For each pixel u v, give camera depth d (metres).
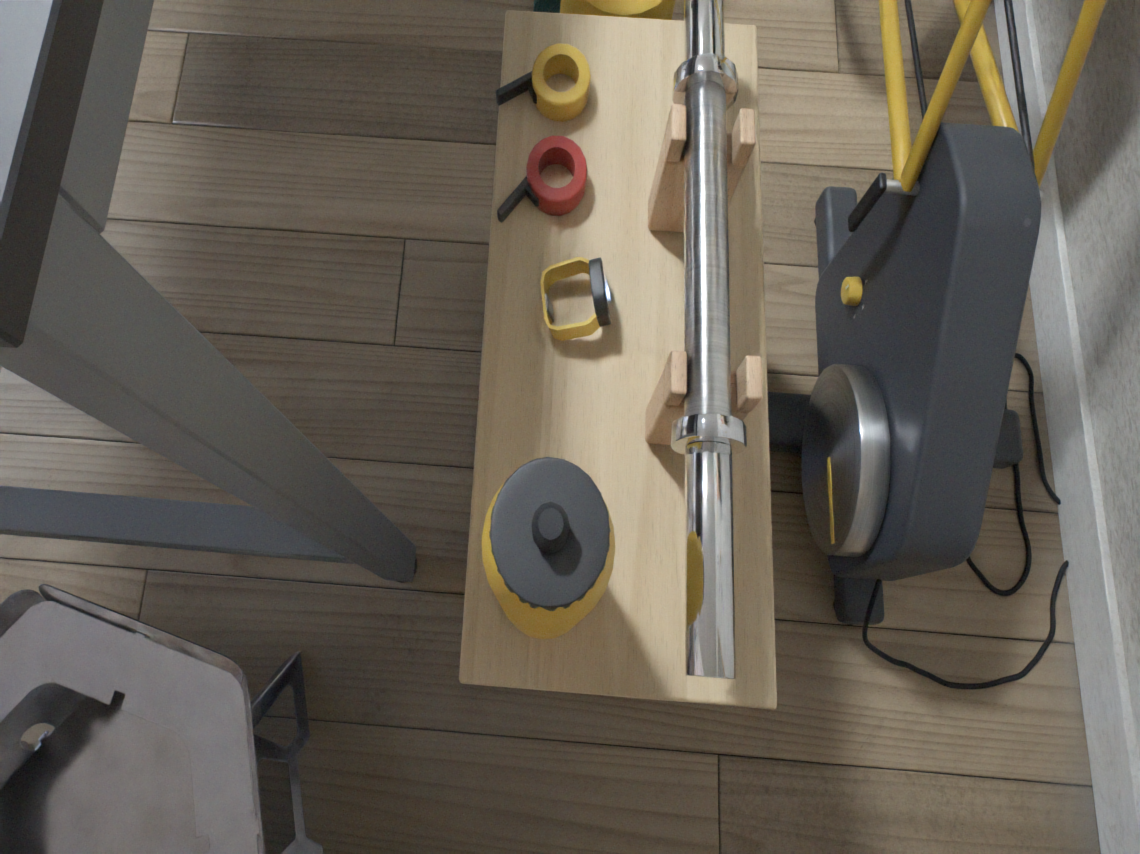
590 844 0.908
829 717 0.942
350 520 0.633
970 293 0.672
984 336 0.680
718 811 0.919
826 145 1.144
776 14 1.204
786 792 0.921
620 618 0.543
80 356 0.258
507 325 0.599
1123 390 0.912
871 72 1.176
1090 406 0.966
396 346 1.070
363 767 0.931
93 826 0.805
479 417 0.581
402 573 0.887
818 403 0.887
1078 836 0.906
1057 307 1.020
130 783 0.815
